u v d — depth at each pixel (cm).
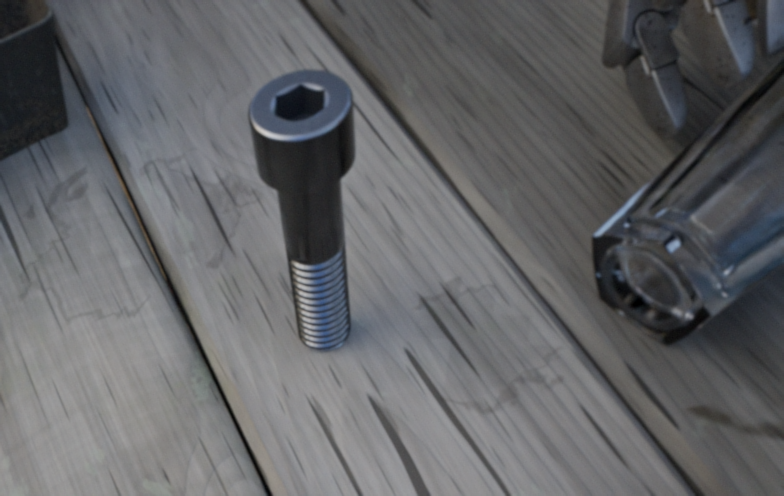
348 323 43.6
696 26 38.6
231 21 59.7
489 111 50.1
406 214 47.7
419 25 55.0
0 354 49.5
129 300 49.2
